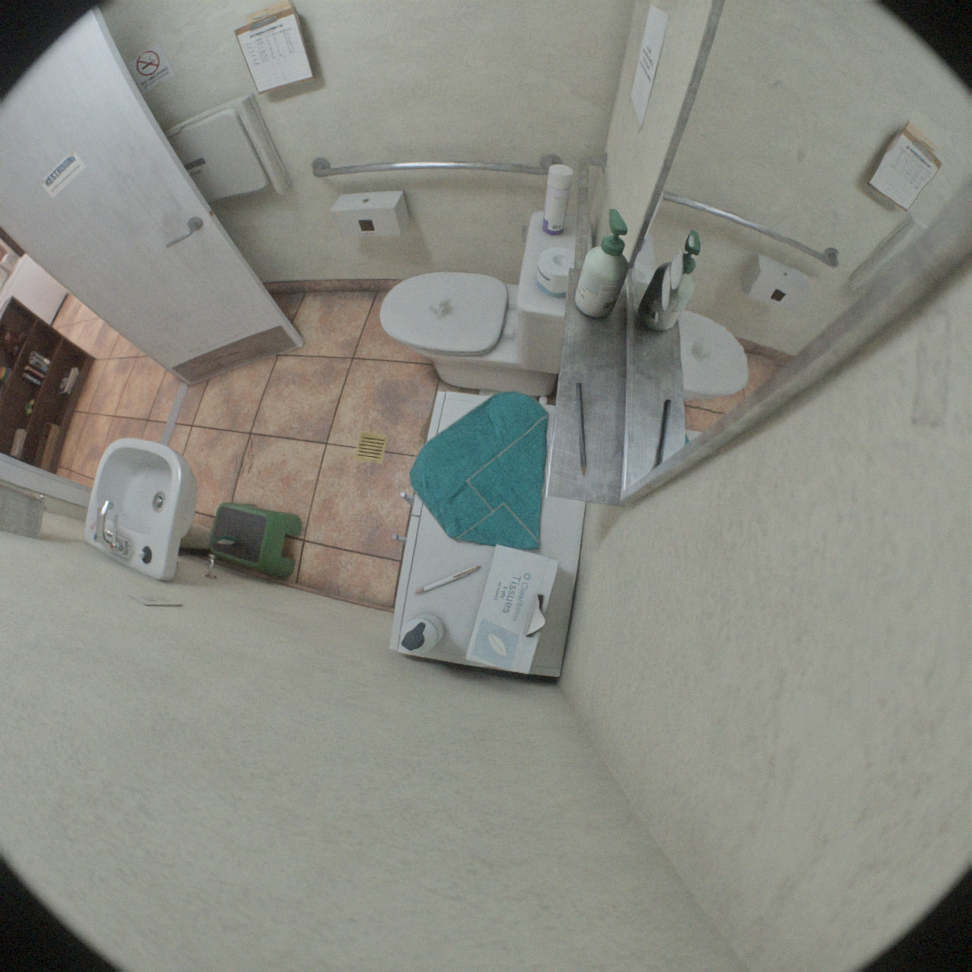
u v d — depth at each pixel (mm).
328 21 476
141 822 96
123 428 1776
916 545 87
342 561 1586
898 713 69
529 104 826
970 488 61
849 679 105
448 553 783
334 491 1659
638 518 464
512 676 759
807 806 91
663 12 252
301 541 1607
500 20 521
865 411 124
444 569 775
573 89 742
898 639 84
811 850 70
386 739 361
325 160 1072
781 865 80
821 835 71
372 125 931
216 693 333
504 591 682
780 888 69
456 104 849
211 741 234
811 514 162
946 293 63
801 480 174
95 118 297
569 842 203
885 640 92
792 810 98
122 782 118
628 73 558
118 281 945
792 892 60
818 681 124
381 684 558
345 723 376
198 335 1468
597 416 557
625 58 565
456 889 142
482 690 627
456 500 806
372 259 1674
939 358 74
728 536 249
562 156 1017
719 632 232
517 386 1669
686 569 308
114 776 118
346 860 150
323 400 1766
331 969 55
